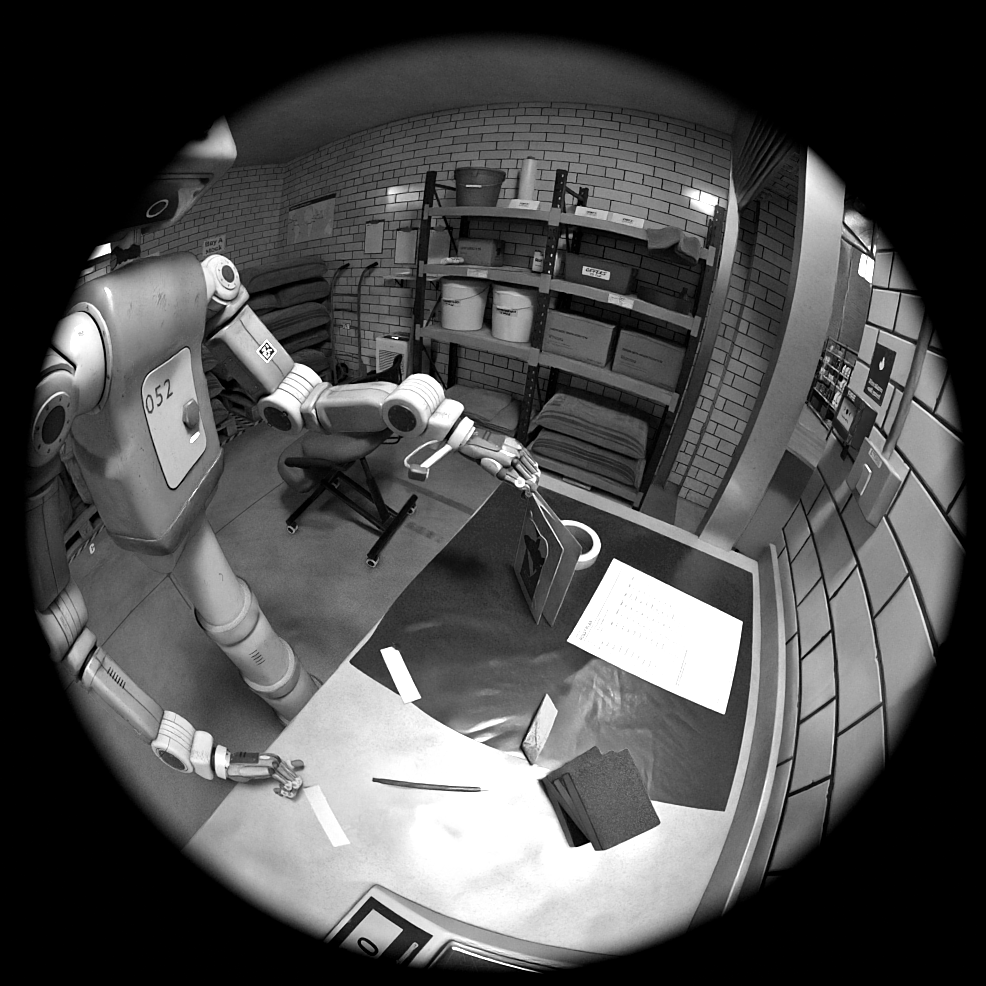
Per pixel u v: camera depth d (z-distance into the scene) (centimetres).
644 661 50.9
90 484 18.7
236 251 245.1
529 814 32.5
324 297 304.6
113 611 106.8
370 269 267.3
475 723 42.2
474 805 33.2
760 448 57.8
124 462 19.1
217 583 38.9
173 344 21.6
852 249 337.8
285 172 224.0
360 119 147.0
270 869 18.2
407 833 28.8
